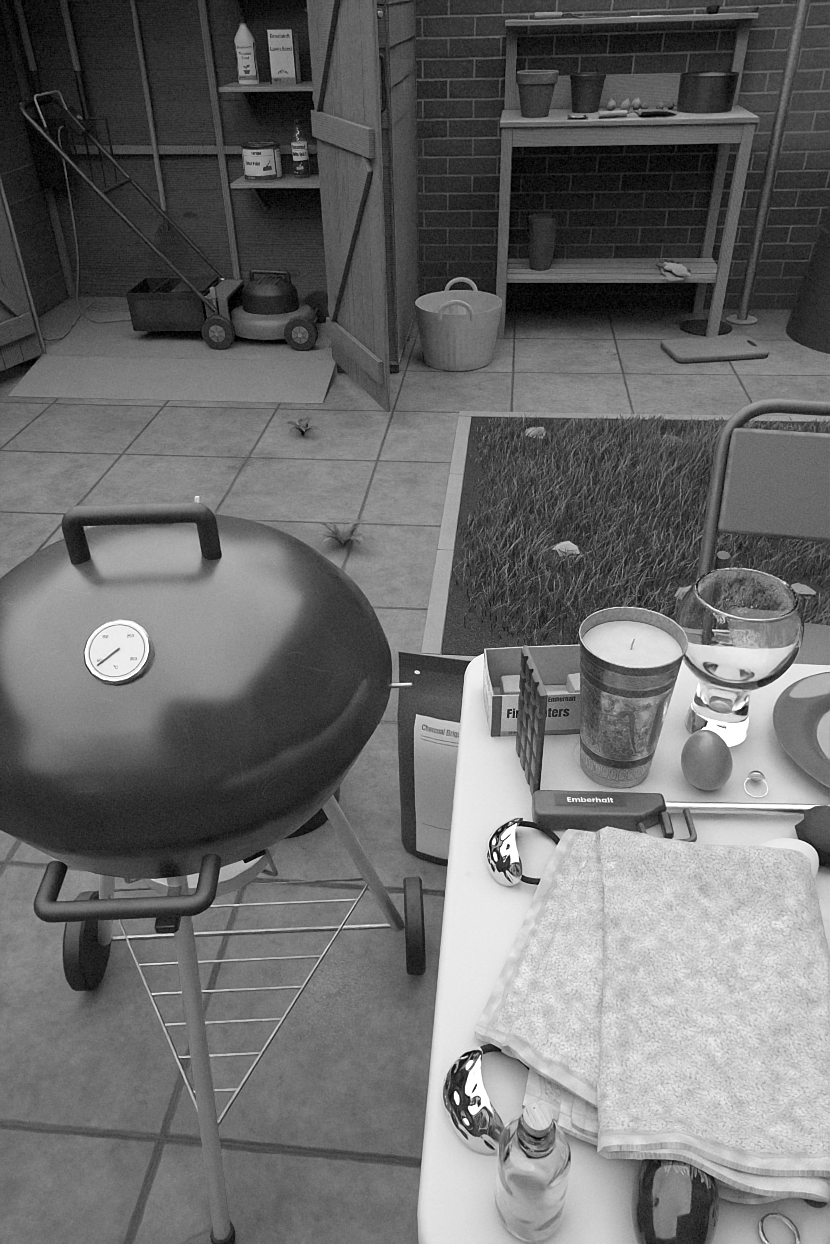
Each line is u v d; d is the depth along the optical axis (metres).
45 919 0.790
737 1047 0.583
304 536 2.692
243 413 3.496
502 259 3.976
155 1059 1.377
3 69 4.031
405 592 2.429
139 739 0.792
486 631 2.264
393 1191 1.220
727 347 3.913
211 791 0.804
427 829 1.631
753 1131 0.534
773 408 1.382
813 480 1.374
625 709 0.754
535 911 0.700
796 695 0.889
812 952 0.632
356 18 2.737
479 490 2.905
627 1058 0.576
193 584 0.875
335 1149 1.265
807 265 4.312
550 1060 0.587
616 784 0.813
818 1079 0.565
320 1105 1.315
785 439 1.377
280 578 0.918
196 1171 1.247
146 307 3.968
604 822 0.767
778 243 4.271
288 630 0.871
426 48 3.980
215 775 0.803
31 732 0.802
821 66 3.877
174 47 4.023
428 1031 1.403
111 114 4.200
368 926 1.468
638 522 2.613
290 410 3.512
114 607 0.850
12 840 1.741
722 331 4.159
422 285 4.541
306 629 0.884
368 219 3.023
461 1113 0.565
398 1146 1.267
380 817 1.767
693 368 3.793
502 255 3.967
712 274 4.008
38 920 1.589
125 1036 1.409
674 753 0.852
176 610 0.850
